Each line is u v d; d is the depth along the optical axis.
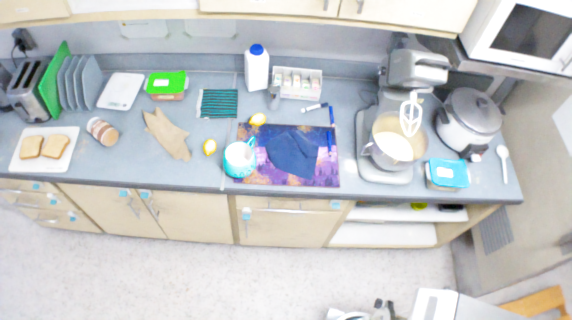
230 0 0.903
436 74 0.931
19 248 2.033
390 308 1.180
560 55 0.853
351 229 1.994
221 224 1.664
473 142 1.241
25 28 1.377
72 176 1.290
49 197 1.488
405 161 1.105
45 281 1.929
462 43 0.964
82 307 1.859
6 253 2.010
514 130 1.481
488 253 1.627
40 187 1.409
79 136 1.391
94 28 1.396
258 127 1.405
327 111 1.455
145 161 1.326
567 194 1.111
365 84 1.541
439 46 1.111
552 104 1.210
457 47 0.974
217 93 1.490
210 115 1.433
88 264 1.998
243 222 1.622
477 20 0.870
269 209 1.373
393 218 1.633
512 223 1.459
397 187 1.266
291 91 1.446
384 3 0.869
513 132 1.489
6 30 1.384
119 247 2.061
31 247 2.040
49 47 1.489
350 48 1.433
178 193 1.382
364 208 1.663
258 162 1.320
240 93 1.506
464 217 1.627
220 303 1.896
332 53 1.467
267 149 1.324
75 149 1.356
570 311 1.757
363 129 1.361
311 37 1.400
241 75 1.564
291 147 1.331
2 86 1.317
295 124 1.418
